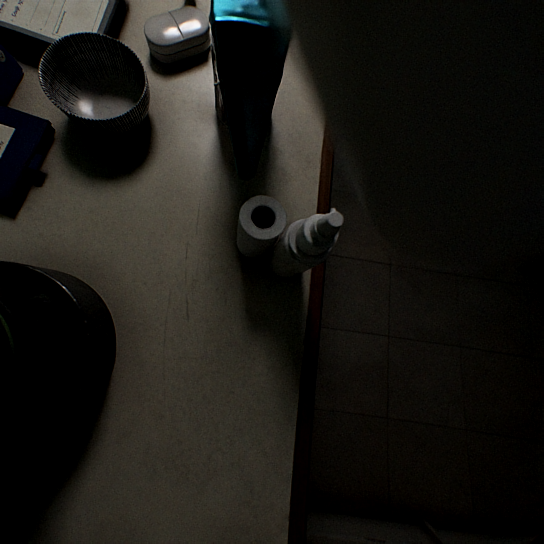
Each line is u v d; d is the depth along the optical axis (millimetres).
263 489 228
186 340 246
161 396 234
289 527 227
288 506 228
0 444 177
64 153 270
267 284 266
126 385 233
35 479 213
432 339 1210
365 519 1022
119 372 234
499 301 1285
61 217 257
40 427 181
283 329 258
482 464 1122
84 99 275
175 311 251
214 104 302
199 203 276
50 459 217
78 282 231
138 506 216
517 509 1102
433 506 1069
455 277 1288
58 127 275
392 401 1133
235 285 262
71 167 268
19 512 208
